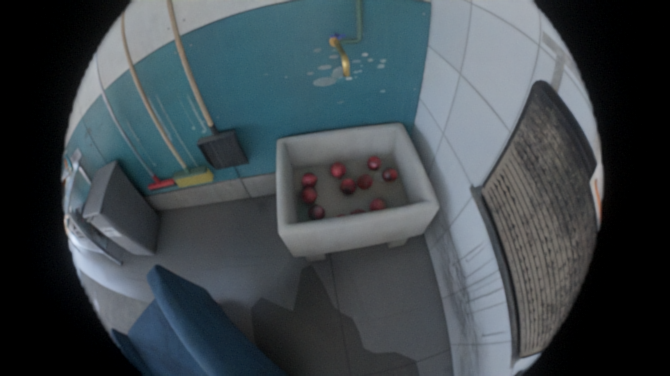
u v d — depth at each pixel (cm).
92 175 95.6
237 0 55.6
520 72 37.0
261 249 128.8
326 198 114.9
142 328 58.2
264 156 123.3
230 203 148.0
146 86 70.4
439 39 71.2
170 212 145.5
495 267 60.2
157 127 84.7
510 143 47.2
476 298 70.5
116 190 90.5
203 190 135.5
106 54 40.9
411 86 99.3
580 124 19.6
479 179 69.5
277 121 106.3
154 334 57.7
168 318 51.4
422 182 92.6
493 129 56.9
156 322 62.4
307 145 113.0
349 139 113.8
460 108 73.2
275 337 98.3
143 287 107.9
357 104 105.2
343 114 109.0
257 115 101.3
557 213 30.3
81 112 52.4
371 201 106.1
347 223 84.1
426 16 69.1
